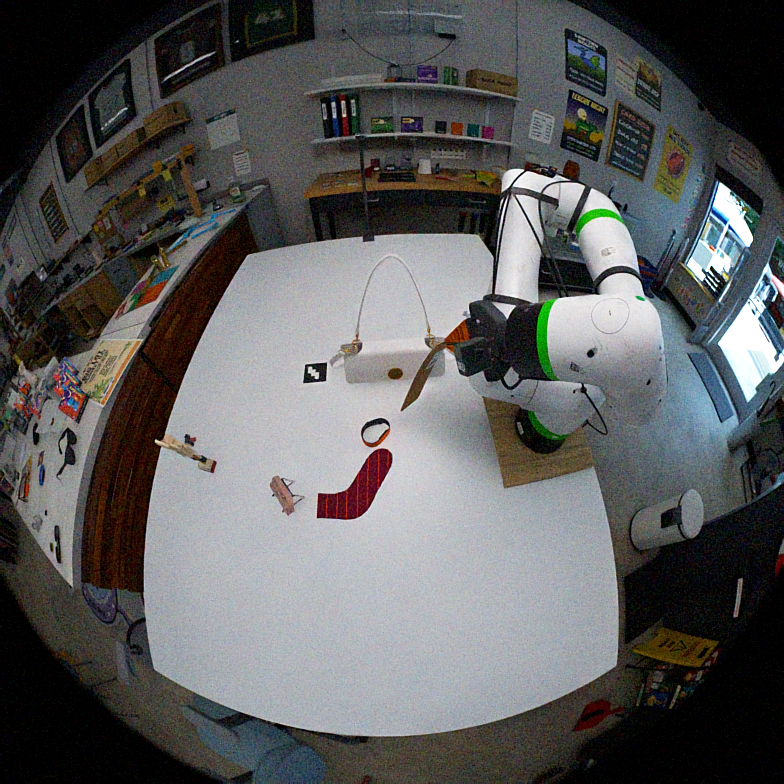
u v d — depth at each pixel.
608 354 0.202
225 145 1.306
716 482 0.902
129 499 0.562
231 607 0.402
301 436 0.670
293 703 0.257
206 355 0.853
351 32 0.691
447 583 0.456
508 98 0.989
